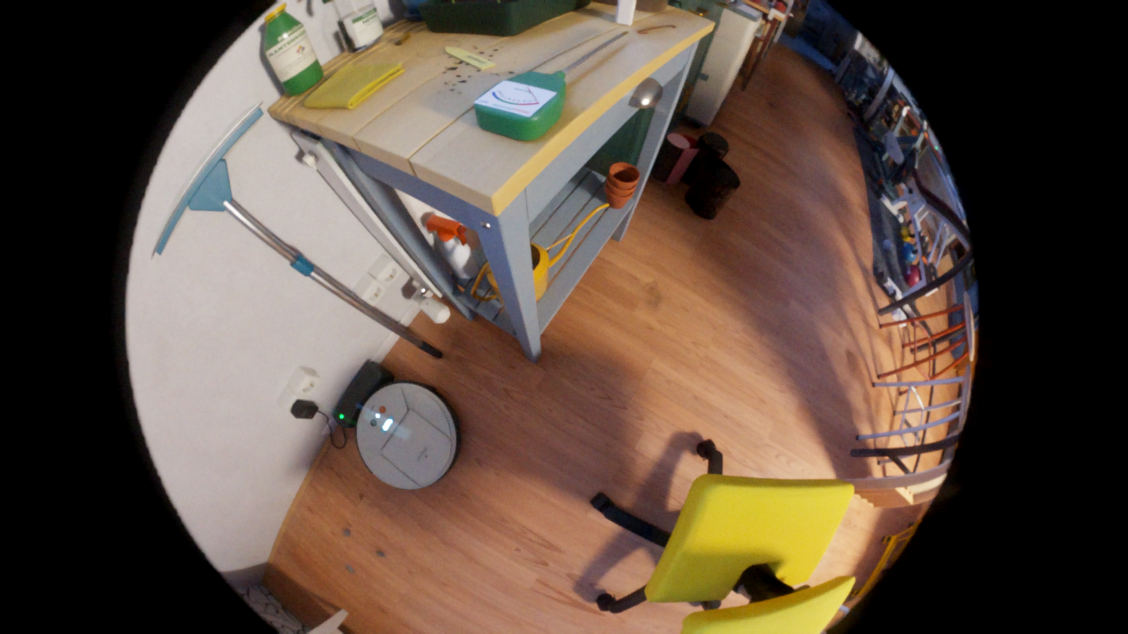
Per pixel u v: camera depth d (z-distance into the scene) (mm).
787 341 971
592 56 234
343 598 628
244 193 297
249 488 514
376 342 861
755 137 1349
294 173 366
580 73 221
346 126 201
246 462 494
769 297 1026
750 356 952
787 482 451
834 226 1171
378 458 752
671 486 820
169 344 234
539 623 660
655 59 242
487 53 236
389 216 426
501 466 839
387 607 642
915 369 920
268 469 588
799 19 2203
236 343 399
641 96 301
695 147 1021
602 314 993
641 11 309
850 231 1171
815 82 1904
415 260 601
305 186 401
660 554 746
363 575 681
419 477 741
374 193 372
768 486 433
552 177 269
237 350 406
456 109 201
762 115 1447
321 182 427
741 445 856
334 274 580
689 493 477
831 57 2951
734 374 932
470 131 191
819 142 1426
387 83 222
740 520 418
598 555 750
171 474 200
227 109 179
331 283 484
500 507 798
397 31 284
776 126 1419
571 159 280
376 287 701
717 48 851
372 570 693
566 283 753
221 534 360
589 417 889
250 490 519
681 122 1339
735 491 429
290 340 540
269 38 127
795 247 1109
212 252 285
